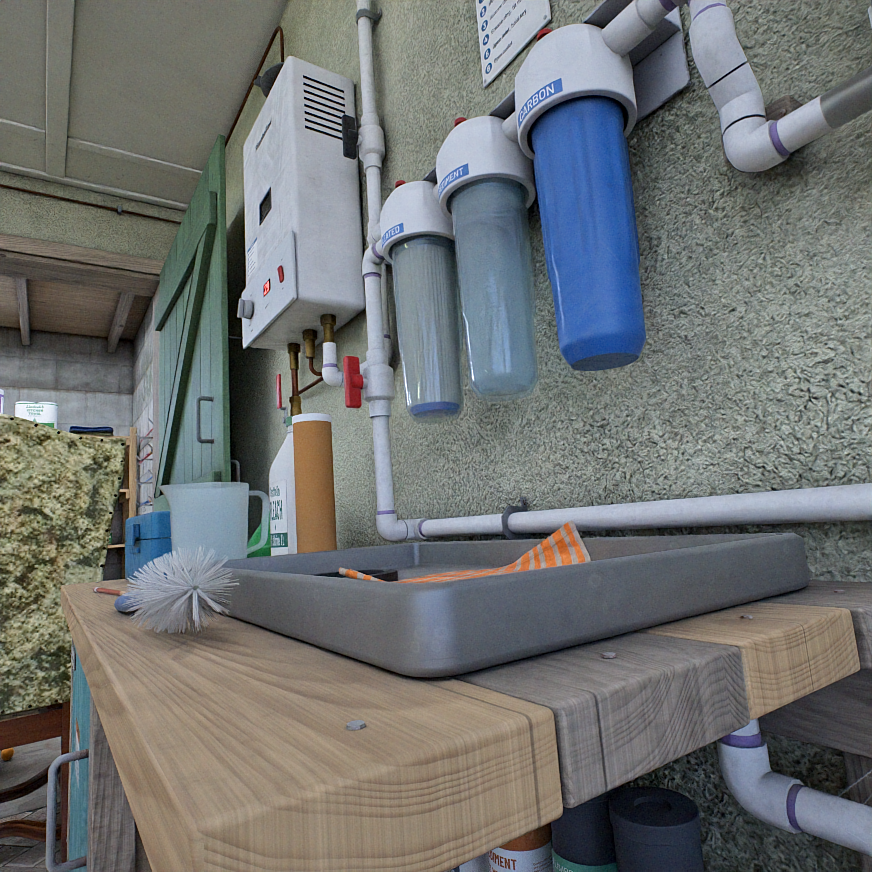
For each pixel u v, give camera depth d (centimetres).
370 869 16.0
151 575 38.3
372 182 110.5
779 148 45.9
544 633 27.9
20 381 402.9
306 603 34.6
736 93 48.0
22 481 163.2
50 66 179.8
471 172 67.9
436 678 25.5
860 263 46.4
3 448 160.8
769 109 49.0
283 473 97.9
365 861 15.9
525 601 27.6
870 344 45.6
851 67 47.2
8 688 160.7
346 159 120.2
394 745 18.0
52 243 230.7
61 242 234.5
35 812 197.9
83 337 428.9
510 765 19.0
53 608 167.2
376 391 93.4
